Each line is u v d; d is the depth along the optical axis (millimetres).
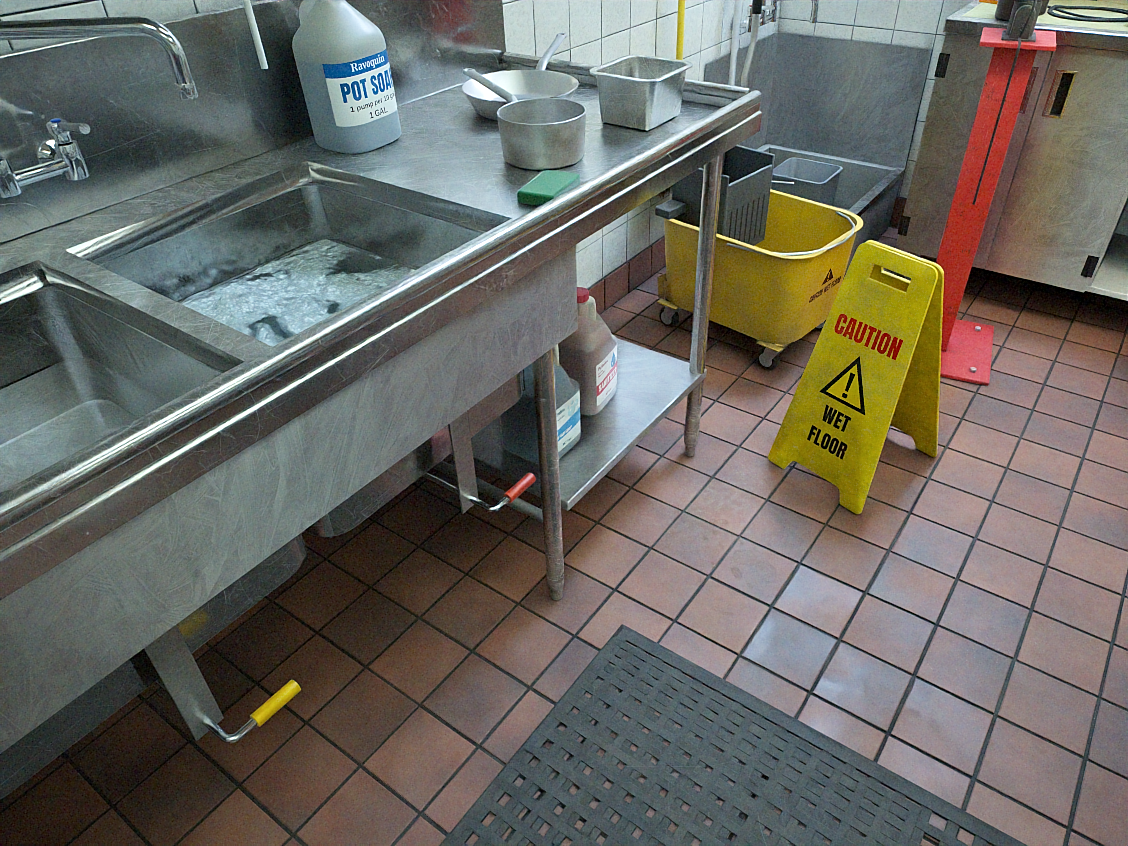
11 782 873
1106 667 1653
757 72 3219
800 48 3231
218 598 1024
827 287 2467
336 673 1682
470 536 1993
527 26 2057
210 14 1371
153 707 1632
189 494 844
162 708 1626
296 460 951
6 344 1188
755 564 1897
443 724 1582
